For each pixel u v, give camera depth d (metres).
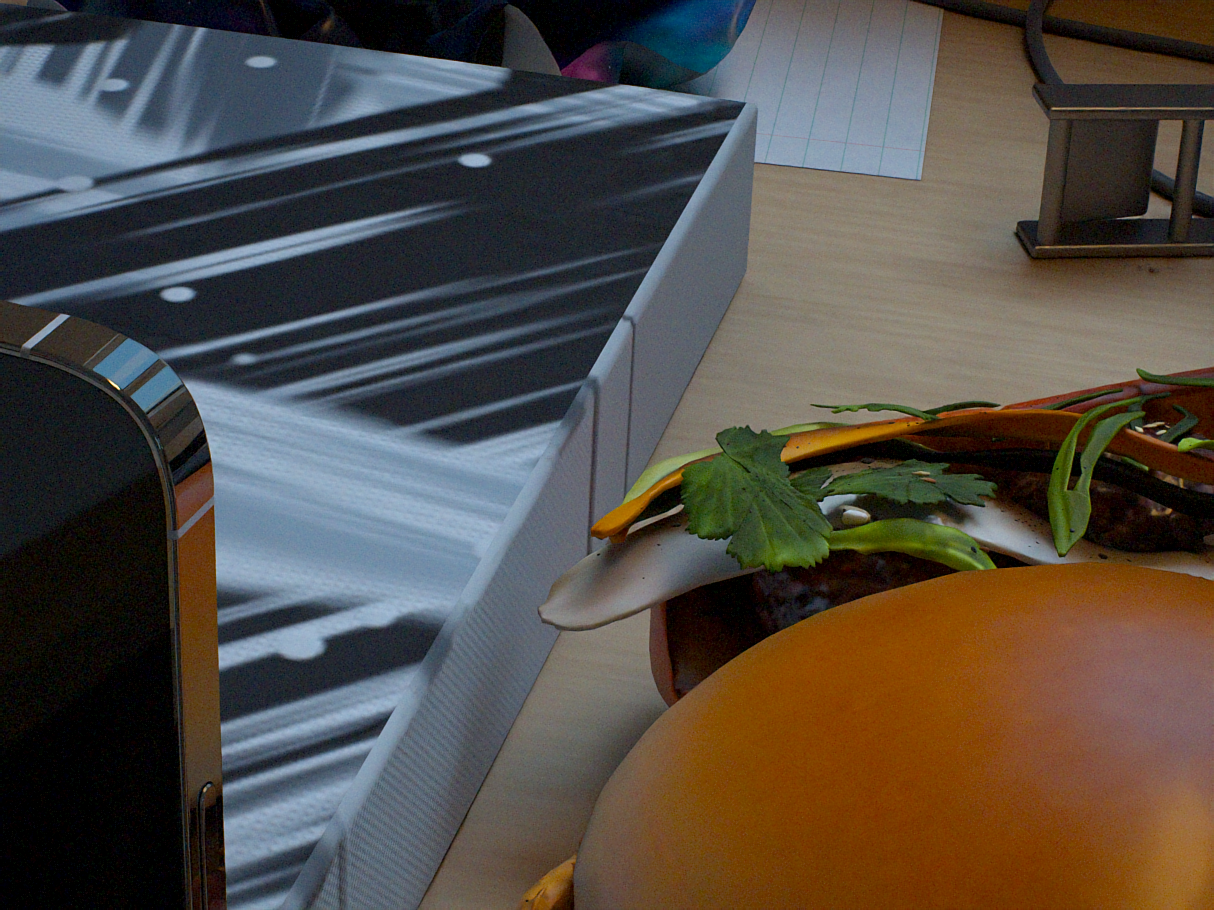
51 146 0.572
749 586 0.474
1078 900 0.297
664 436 0.566
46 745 0.295
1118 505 0.462
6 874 0.306
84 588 0.284
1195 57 0.744
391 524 0.457
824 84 0.717
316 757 0.404
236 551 0.449
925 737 0.316
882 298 0.620
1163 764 0.308
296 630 0.431
